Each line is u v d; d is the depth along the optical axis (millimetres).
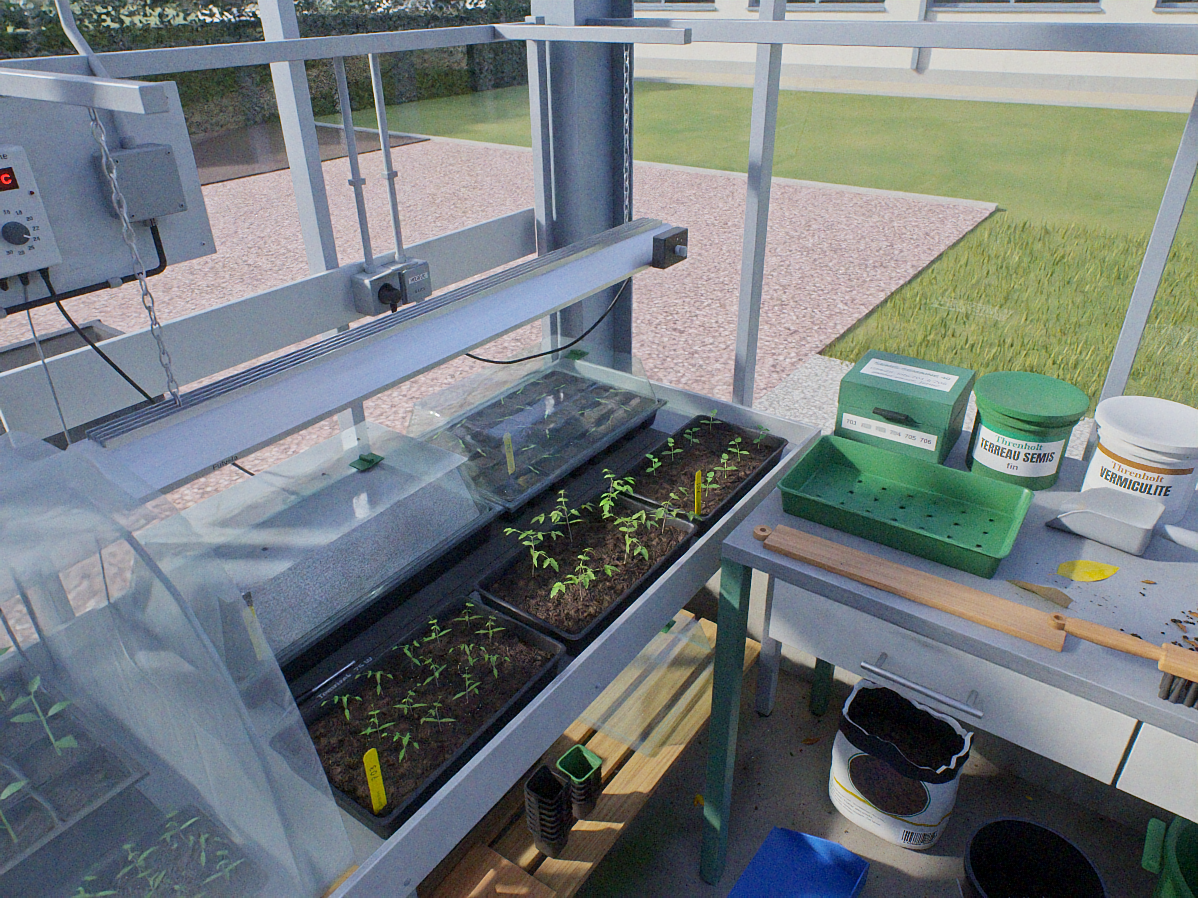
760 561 1298
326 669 1240
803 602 1285
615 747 1817
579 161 1878
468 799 1038
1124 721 1052
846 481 1470
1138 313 1446
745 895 1725
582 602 1309
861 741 1733
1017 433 1398
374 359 1179
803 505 1360
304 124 1450
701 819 1884
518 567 1382
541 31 1595
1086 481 1412
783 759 2024
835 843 1753
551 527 1466
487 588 1352
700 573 1451
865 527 1310
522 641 1242
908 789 1712
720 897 1724
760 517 1384
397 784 1012
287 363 1115
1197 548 1225
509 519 1562
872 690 1848
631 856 1808
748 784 1963
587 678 1211
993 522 1354
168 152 1156
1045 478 1432
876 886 1740
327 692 1200
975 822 1867
